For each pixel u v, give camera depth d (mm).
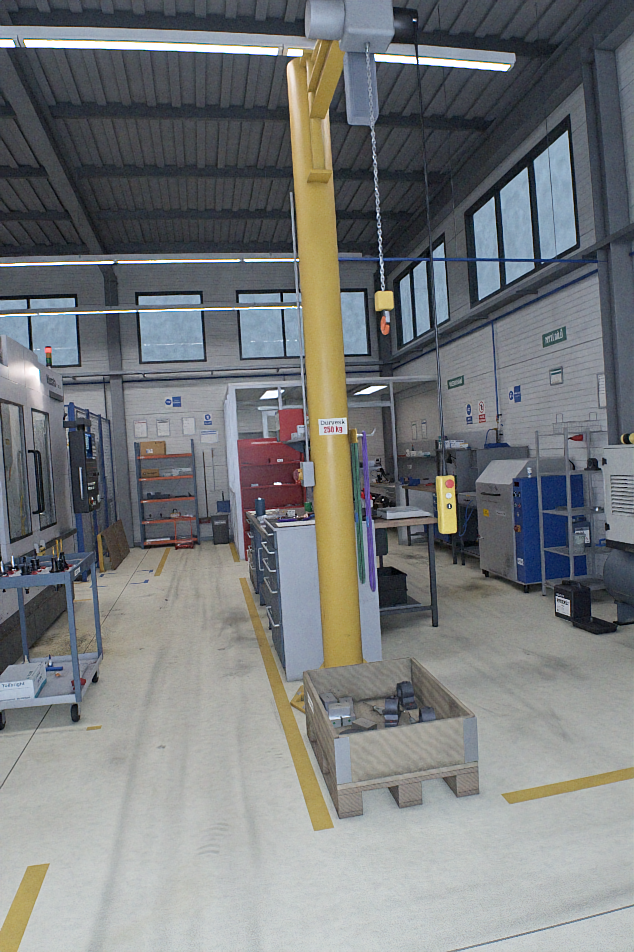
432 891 1962
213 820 2449
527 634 4609
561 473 5360
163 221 9469
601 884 1923
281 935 1810
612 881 1932
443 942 1741
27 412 4990
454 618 5182
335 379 3485
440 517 2334
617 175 5005
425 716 2779
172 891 2032
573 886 1927
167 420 11131
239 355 11356
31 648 5010
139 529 11076
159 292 11060
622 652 4063
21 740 3272
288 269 11496
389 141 7336
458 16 5165
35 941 1813
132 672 4306
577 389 5978
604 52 4969
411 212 9665
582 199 5651
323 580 3545
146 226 9619
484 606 5499
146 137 6929
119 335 10929
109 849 2281
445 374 9217
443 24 5297
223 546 10383
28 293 10644
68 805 2603
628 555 4596
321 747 2725
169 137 6970
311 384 3510
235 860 2186
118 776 2843
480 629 4821
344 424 3494
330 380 3475
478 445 8174
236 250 11064
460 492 7445
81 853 2260
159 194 8484
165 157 7438
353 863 2133
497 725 3141
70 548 6490
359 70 2426
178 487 11193
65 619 5939
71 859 2225
